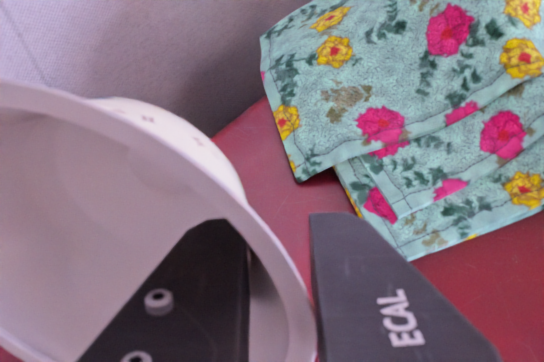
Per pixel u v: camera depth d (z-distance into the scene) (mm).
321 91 450
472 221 402
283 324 187
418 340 146
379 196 417
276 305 186
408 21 443
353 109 441
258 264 187
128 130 150
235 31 592
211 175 151
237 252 180
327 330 151
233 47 603
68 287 237
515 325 378
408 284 164
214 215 226
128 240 244
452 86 431
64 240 238
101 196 238
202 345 149
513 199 407
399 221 407
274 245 159
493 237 406
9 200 223
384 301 158
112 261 242
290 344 183
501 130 419
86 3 466
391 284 164
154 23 520
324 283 166
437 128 429
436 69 436
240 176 444
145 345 150
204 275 172
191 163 150
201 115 631
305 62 463
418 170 418
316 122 442
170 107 594
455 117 427
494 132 421
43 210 232
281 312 185
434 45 436
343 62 456
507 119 417
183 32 548
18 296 234
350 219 191
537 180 411
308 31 486
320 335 163
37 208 231
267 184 439
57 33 464
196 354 147
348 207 425
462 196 411
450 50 431
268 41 521
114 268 242
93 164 230
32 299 235
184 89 592
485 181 415
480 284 392
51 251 236
